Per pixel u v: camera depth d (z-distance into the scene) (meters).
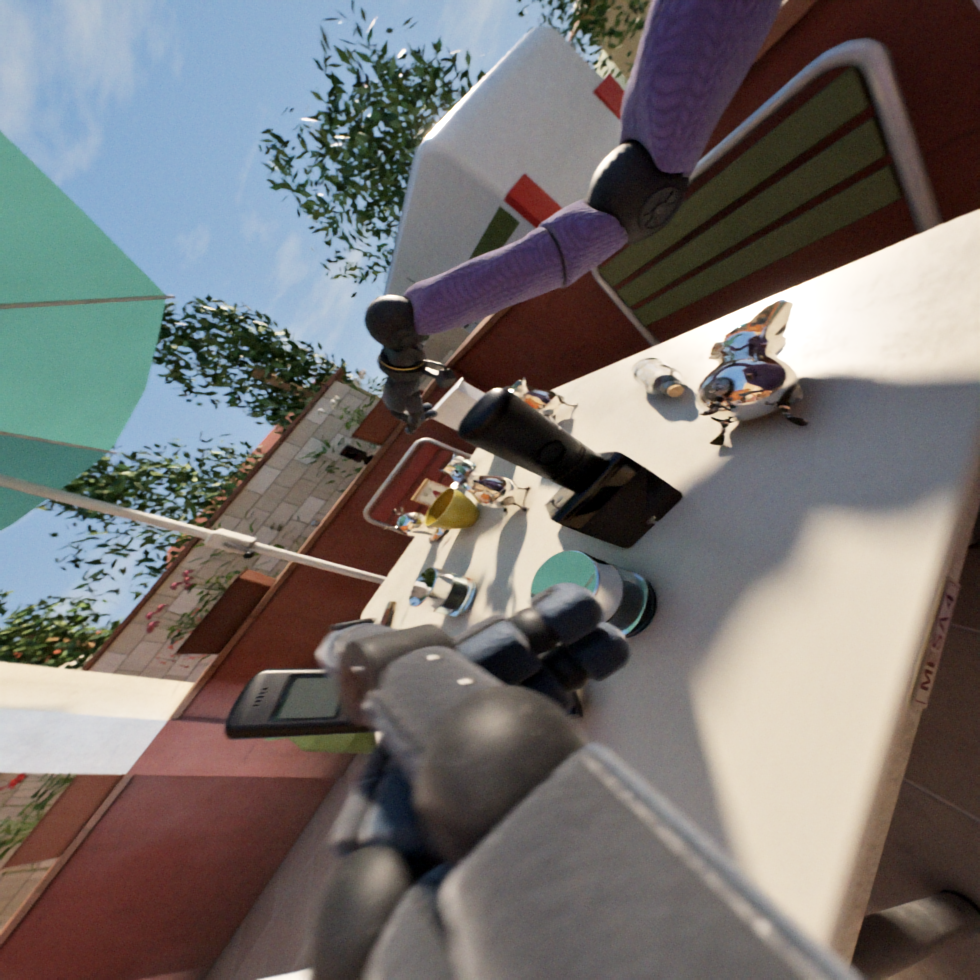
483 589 0.439
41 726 1.282
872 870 0.128
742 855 0.145
